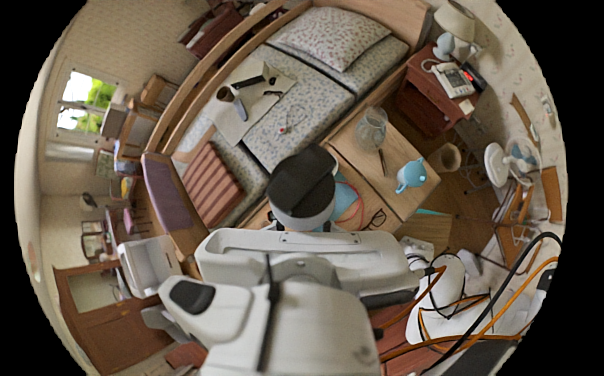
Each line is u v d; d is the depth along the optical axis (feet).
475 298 0.434
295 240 0.513
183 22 4.034
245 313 0.185
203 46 4.304
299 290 0.220
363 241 0.483
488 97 1.335
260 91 3.037
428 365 0.936
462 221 2.973
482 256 2.306
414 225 1.744
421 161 1.296
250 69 2.828
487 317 0.263
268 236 0.539
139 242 4.920
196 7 3.709
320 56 2.476
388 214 1.644
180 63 5.892
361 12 2.131
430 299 0.676
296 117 2.784
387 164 1.661
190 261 2.696
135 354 2.066
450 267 0.665
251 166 3.050
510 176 1.453
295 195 0.317
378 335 0.209
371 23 1.964
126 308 3.460
